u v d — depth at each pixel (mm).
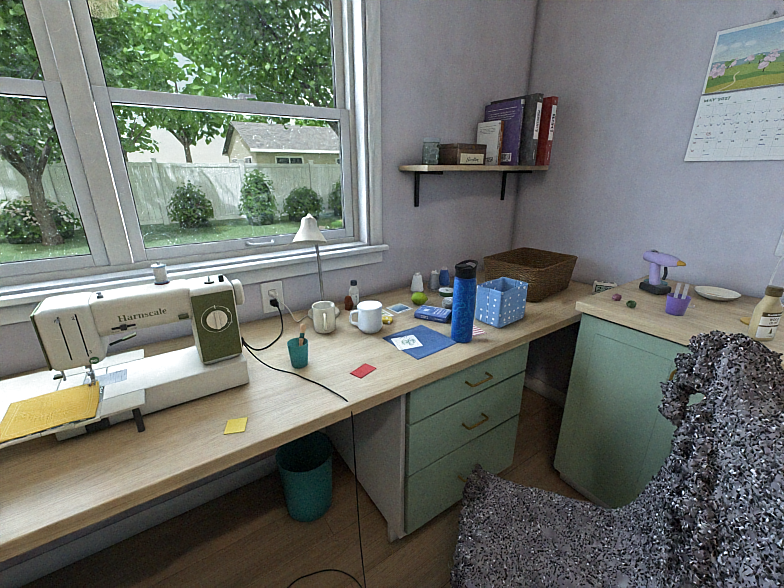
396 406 1072
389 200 1584
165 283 879
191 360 947
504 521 878
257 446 769
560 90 1741
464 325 1176
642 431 1172
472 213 1896
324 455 1492
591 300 1269
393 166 1548
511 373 1311
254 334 1264
